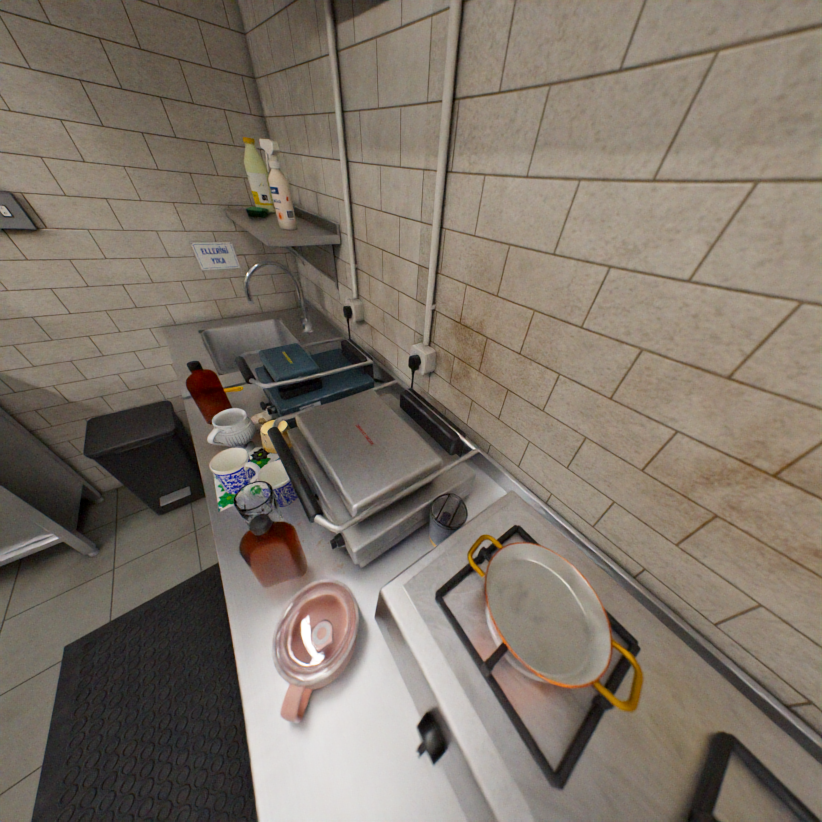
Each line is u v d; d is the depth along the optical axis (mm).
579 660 424
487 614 493
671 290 432
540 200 529
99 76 1107
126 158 1213
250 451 918
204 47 1191
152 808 1008
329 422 773
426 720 435
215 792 1024
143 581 1460
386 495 625
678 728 422
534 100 495
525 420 718
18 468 1312
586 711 424
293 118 1149
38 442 1483
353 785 460
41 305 1293
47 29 1029
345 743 486
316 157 1110
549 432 674
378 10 687
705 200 385
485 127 569
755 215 361
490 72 536
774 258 360
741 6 336
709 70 359
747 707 446
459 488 751
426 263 816
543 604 470
